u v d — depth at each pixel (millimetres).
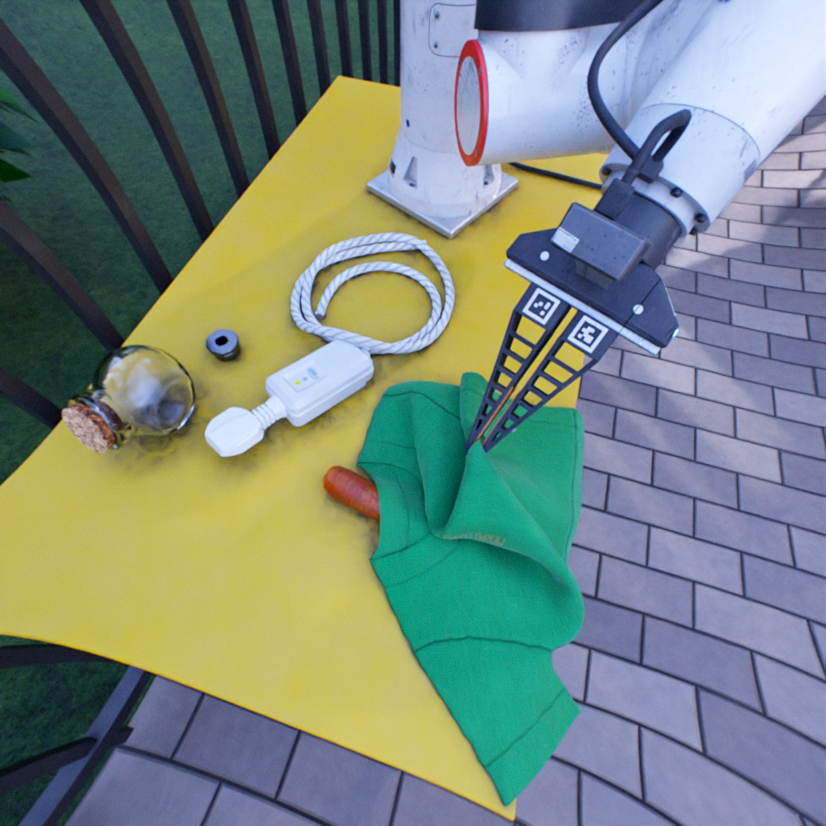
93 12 462
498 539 348
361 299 534
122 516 400
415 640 353
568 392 475
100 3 457
